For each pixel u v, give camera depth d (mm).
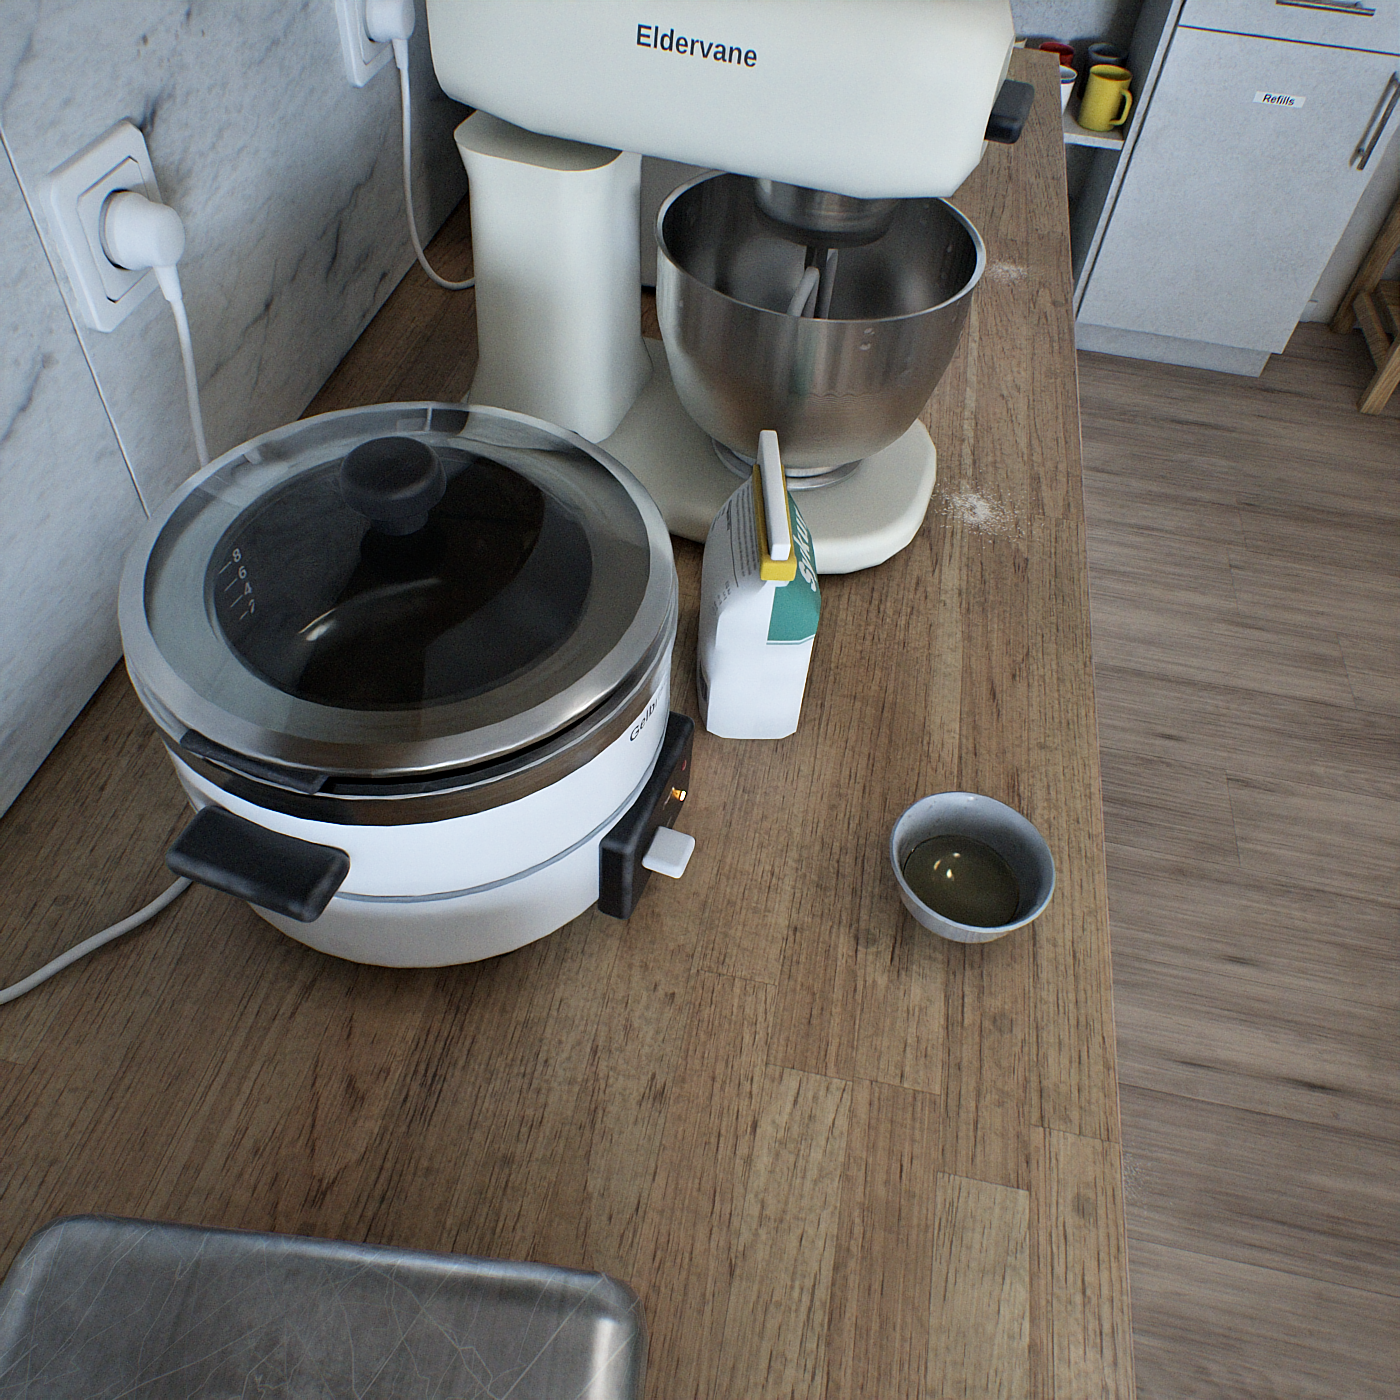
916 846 613
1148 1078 1499
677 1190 507
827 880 620
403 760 428
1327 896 1707
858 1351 469
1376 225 2664
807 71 583
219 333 732
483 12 617
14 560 583
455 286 997
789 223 662
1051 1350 474
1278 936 1656
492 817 462
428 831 456
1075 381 966
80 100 569
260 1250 379
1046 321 1029
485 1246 487
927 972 587
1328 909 1692
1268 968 1619
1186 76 2184
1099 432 2476
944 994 579
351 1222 490
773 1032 560
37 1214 485
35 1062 528
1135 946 1630
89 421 621
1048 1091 548
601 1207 500
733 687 648
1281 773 1862
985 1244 500
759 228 801
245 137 720
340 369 911
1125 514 2290
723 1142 523
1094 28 2455
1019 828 601
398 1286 373
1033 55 1473
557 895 532
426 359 928
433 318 970
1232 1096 1489
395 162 945
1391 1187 1423
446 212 1077
